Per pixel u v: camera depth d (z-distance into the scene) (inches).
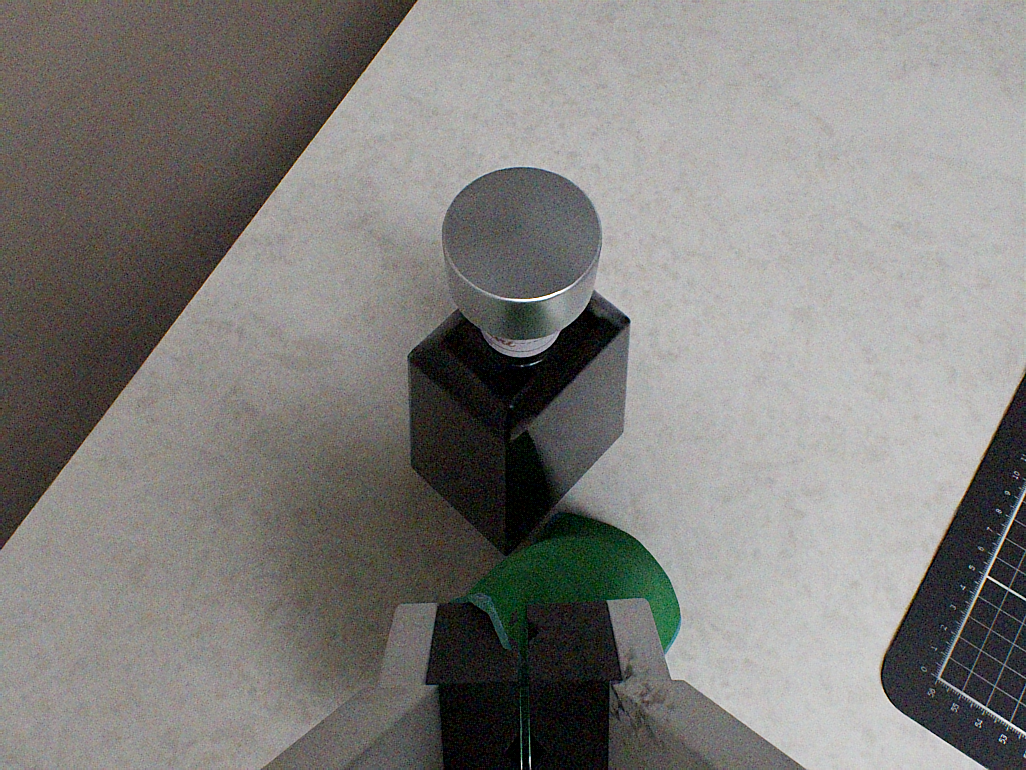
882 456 14.22
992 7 18.20
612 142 16.83
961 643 12.93
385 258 15.78
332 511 13.87
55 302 20.09
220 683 12.82
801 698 12.72
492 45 17.83
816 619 13.17
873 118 17.04
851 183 16.42
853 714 12.63
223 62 22.18
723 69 17.56
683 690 3.08
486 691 3.19
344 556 13.58
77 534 13.73
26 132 17.29
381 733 2.87
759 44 17.82
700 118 17.06
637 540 12.53
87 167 19.25
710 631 13.11
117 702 12.72
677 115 17.09
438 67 17.60
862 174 16.50
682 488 14.01
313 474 14.12
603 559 7.24
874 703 12.69
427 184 16.44
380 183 16.45
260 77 23.98
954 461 14.19
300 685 12.81
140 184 21.14
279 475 14.12
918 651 12.88
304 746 2.82
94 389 22.85
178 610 13.25
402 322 15.25
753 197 16.30
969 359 14.93
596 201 16.27
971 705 12.58
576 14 18.17
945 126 16.96
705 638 13.06
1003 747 12.36
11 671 12.90
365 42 28.75
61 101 17.79
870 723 12.58
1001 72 17.50
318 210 16.20
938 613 13.10
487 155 16.71
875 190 16.35
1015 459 14.09
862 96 17.26
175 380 14.80
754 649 13.00
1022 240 15.90
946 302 15.38
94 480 14.09
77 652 13.01
